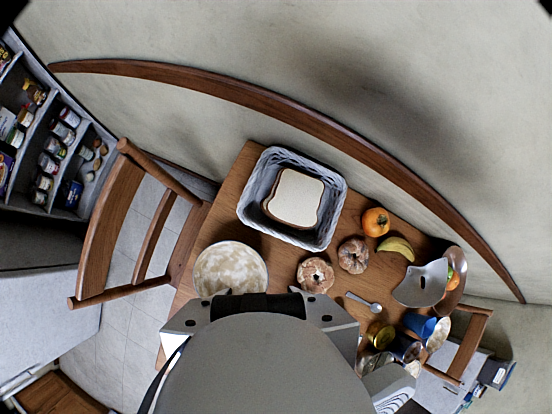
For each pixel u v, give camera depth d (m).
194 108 0.386
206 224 0.408
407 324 0.447
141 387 0.828
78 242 0.805
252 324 0.059
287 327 0.060
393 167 0.302
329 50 0.162
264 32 0.160
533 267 0.248
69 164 0.739
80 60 0.184
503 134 0.115
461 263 0.484
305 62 0.192
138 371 0.856
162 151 0.866
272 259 0.427
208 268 0.379
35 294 0.272
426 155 0.248
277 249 0.431
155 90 0.338
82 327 0.613
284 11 0.124
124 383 0.791
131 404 0.749
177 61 0.234
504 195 0.189
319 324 0.092
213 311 0.096
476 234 0.334
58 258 0.506
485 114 0.117
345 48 0.151
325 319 0.095
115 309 0.903
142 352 0.899
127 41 0.171
